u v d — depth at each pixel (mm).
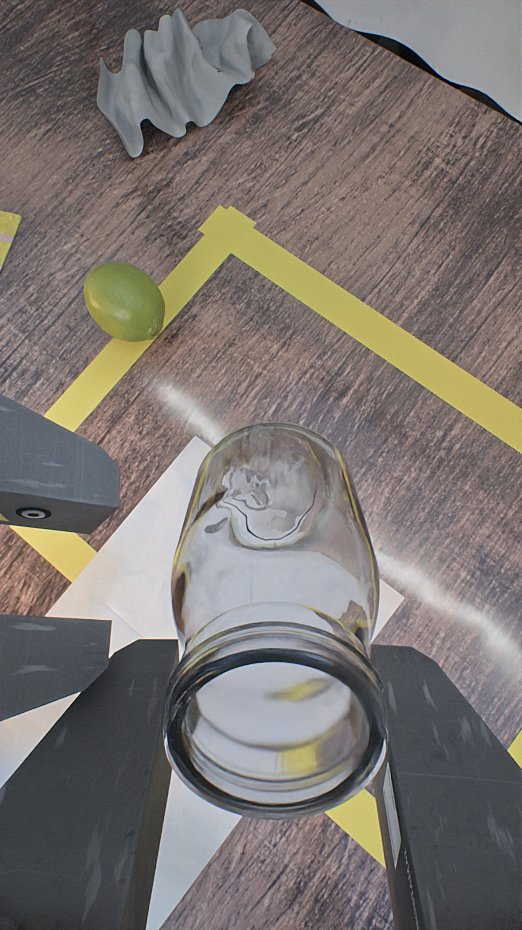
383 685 149
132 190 594
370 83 598
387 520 504
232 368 545
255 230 573
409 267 552
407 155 577
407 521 502
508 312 534
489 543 493
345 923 443
